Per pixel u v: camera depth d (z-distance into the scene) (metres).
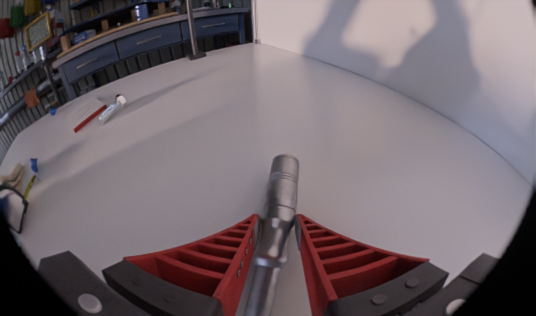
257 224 0.092
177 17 0.790
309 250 0.051
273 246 0.077
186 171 0.155
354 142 0.185
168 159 0.167
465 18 0.109
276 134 0.207
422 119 0.206
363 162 0.156
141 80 0.390
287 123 0.225
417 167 0.131
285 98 0.282
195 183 0.143
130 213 0.099
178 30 0.845
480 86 0.114
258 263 0.068
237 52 0.559
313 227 0.079
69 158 0.128
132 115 0.243
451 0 0.121
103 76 0.991
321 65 0.428
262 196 0.134
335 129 0.209
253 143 0.194
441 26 0.163
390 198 0.111
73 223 0.054
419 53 0.226
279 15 0.533
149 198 0.120
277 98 0.283
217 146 0.189
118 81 0.404
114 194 0.111
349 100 0.271
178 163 0.164
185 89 0.324
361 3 0.296
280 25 0.548
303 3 0.432
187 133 0.208
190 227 0.102
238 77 0.366
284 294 0.056
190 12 0.452
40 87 0.428
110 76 1.039
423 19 0.192
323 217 0.111
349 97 0.280
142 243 0.077
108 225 0.078
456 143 0.138
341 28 0.368
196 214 0.114
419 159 0.140
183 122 0.229
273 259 0.068
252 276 0.070
